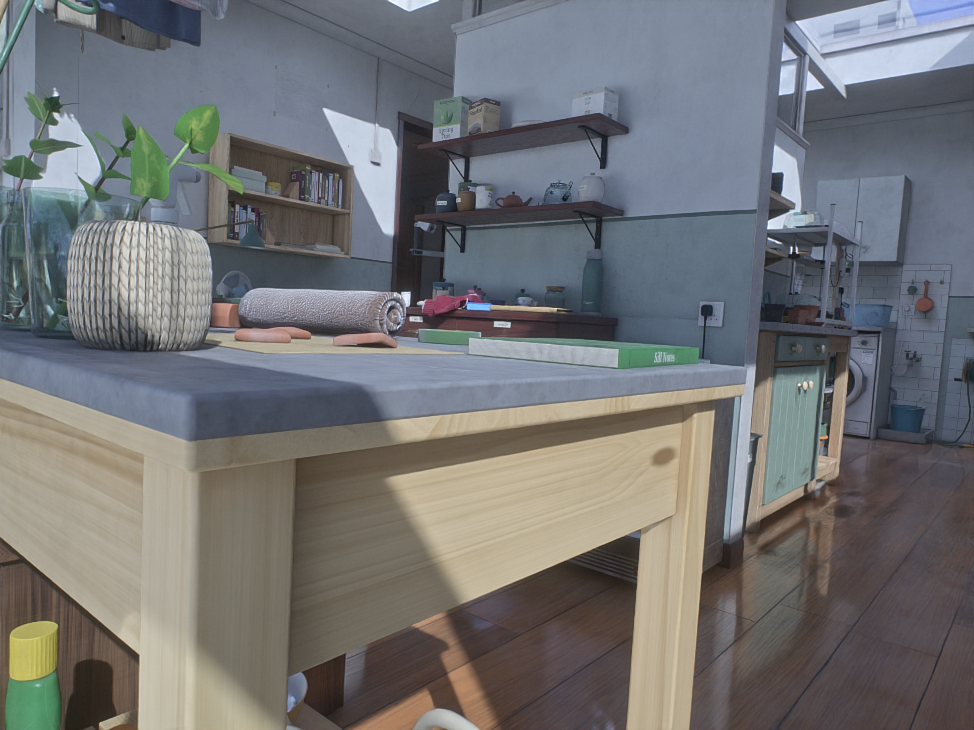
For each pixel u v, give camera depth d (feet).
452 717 1.955
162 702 0.818
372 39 15.950
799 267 20.615
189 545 0.768
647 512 1.709
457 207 9.190
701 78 7.567
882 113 19.022
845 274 14.205
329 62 15.429
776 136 13.483
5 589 2.901
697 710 4.620
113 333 1.200
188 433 0.695
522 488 1.291
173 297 1.234
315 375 0.961
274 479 0.836
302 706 3.177
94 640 3.196
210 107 1.618
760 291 7.467
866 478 12.723
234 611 0.810
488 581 1.236
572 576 6.945
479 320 8.056
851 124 19.644
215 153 13.335
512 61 9.292
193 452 0.701
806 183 20.483
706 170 7.548
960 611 6.603
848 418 18.176
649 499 1.711
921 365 18.610
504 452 1.238
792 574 7.366
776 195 11.610
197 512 0.765
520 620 5.855
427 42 15.944
